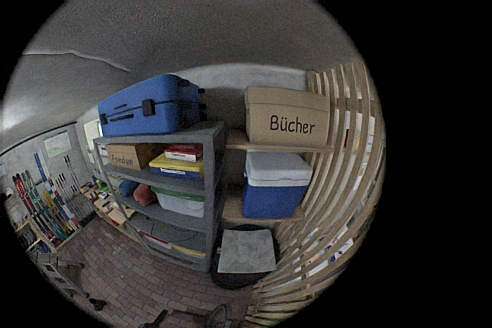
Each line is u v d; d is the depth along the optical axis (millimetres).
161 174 627
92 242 1255
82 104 907
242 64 593
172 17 193
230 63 605
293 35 170
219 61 586
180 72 750
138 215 1136
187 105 458
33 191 662
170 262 1206
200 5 145
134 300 486
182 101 478
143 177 624
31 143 741
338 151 258
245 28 232
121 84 766
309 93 283
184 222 662
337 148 267
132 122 514
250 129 452
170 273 1023
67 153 1616
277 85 571
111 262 1009
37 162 871
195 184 535
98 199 1386
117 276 798
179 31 273
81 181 1927
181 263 1131
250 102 410
